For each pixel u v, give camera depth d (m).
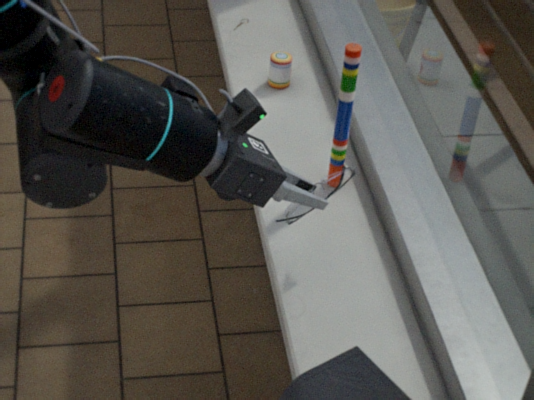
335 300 1.355
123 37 2.957
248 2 2.016
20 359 1.949
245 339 2.034
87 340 2.001
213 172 1.188
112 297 2.101
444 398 1.232
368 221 1.493
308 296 1.357
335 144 1.501
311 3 1.940
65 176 1.115
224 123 1.187
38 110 1.087
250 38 1.901
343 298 1.359
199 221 2.317
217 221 2.321
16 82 1.156
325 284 1.378
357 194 1.543
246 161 1.181
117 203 2.347
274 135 1.653
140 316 2.063
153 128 1.094
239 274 2.185
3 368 1.928
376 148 1.570
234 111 1.178
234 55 1.847
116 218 2.304
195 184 2.425
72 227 2.268
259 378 1.955
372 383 1.241
